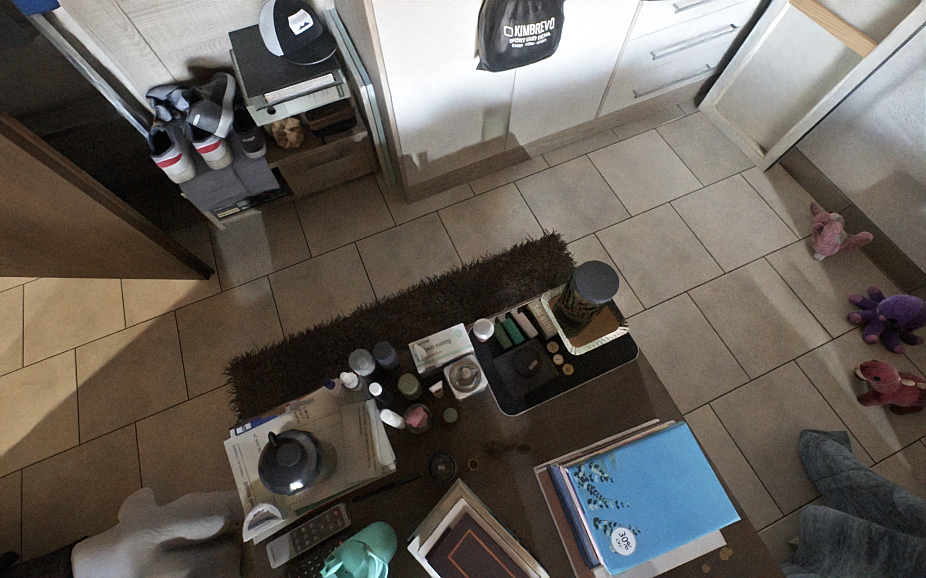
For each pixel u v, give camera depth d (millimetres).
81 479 1264
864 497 988
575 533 746
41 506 1235
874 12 1226
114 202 1110
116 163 1469
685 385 1337
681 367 1361
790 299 1450
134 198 1699
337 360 1393
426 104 1244
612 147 1750
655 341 1399
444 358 856
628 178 1681
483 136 1480
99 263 1415
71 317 1486
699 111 1824
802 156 1599
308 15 1213
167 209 1672
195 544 962
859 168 1444
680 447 724
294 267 1549
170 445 1298
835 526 945
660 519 678
